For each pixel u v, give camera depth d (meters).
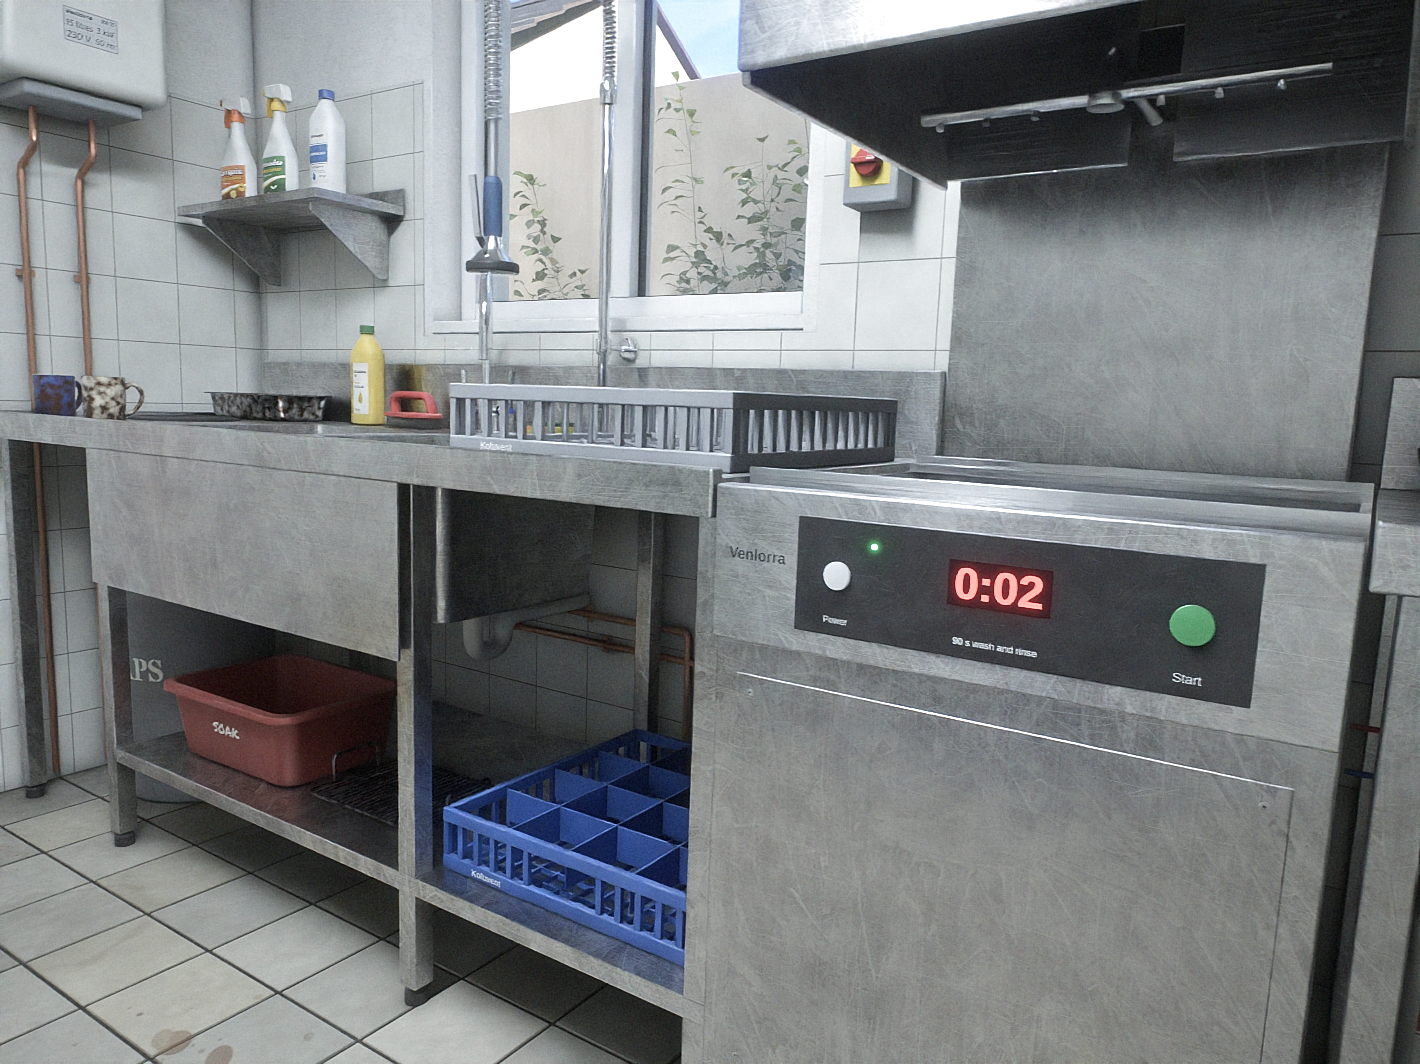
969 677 0.978
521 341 2.213
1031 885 0.974
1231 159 1.344
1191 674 0.864
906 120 1.402
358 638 1.518
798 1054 1.147
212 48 2.563
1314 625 0.811
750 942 1.170
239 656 2.325
